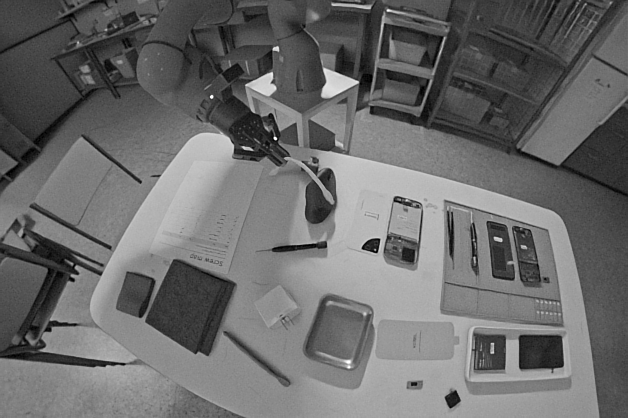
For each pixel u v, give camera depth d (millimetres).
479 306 357
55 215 499
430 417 256
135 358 809
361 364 316
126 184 1446
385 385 294
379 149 1623
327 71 1010
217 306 357
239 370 305
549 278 372
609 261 1055
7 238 464
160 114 1963
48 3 1421
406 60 1471
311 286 392
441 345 325
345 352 327
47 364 671
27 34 1358
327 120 1804
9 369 591
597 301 905
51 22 1563
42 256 505
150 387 741
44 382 614
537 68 1344
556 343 288
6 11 1058
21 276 365
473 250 412
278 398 283
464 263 407
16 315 343
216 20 329
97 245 1148
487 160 1612
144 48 259
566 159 1471
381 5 1498
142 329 323
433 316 356
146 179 884
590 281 991
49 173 1559
